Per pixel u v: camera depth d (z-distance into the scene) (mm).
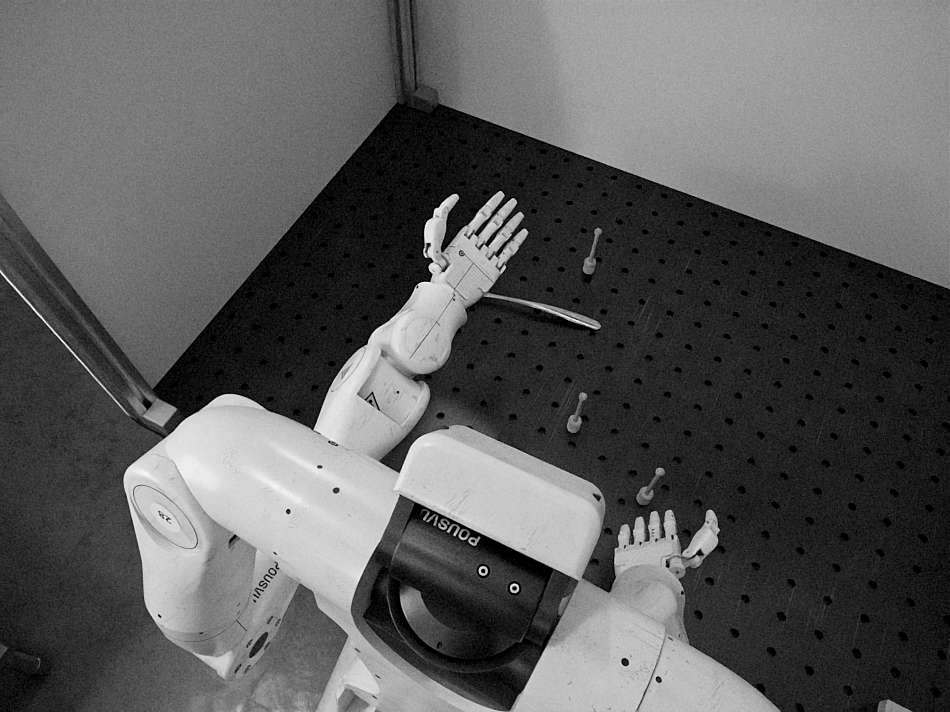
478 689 495
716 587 1013
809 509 1072
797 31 1061
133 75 880
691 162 1331
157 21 879
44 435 1986
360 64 1332
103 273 969
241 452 509
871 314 1252
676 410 1155
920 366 1199
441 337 865
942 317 1250
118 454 1959
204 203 1096
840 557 1036
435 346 859
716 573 1023
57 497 1896
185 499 524
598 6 1179
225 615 638
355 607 496
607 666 434
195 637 644
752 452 1119
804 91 1126
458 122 1492
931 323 1243
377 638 537
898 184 1172
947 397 1170
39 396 2048
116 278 994
